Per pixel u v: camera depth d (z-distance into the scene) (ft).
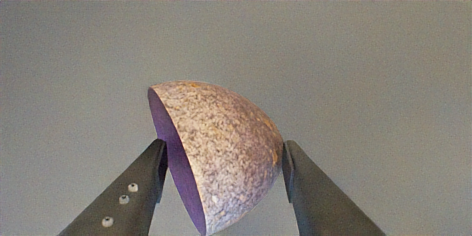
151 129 1.583
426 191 1.673
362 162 1.663
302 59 1.718
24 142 1.515
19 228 1.457
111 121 1.570
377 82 1.741
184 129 0.424
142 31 1.655
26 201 1.477
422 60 1.788
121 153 1.551
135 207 0.372
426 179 1.683
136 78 1.614
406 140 1.706
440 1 1.858
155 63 1.636
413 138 1.711
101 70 1.603
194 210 0.497
